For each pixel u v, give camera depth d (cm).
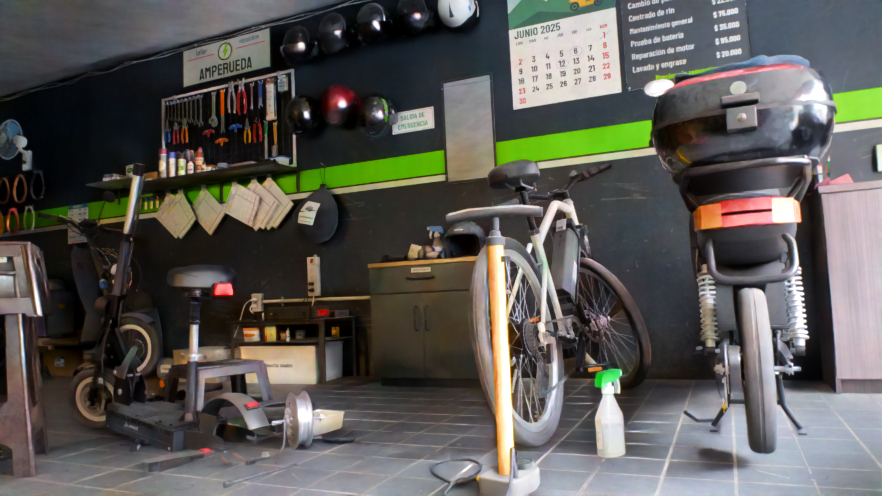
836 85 296.2
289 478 171.3
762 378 146.4
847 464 159.2
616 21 340.2
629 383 285.4
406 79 391.3
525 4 361.6
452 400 287.5
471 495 150.1
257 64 438.2
